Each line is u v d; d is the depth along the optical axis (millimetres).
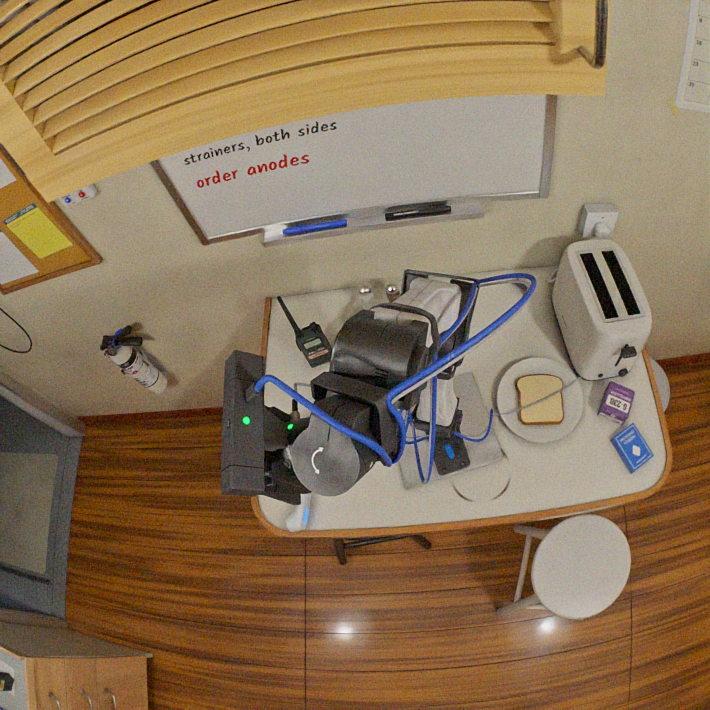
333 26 283
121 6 243
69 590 1731
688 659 1045
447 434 847
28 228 940
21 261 1044
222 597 1613
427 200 933
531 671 1239
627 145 754
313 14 269
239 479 361
